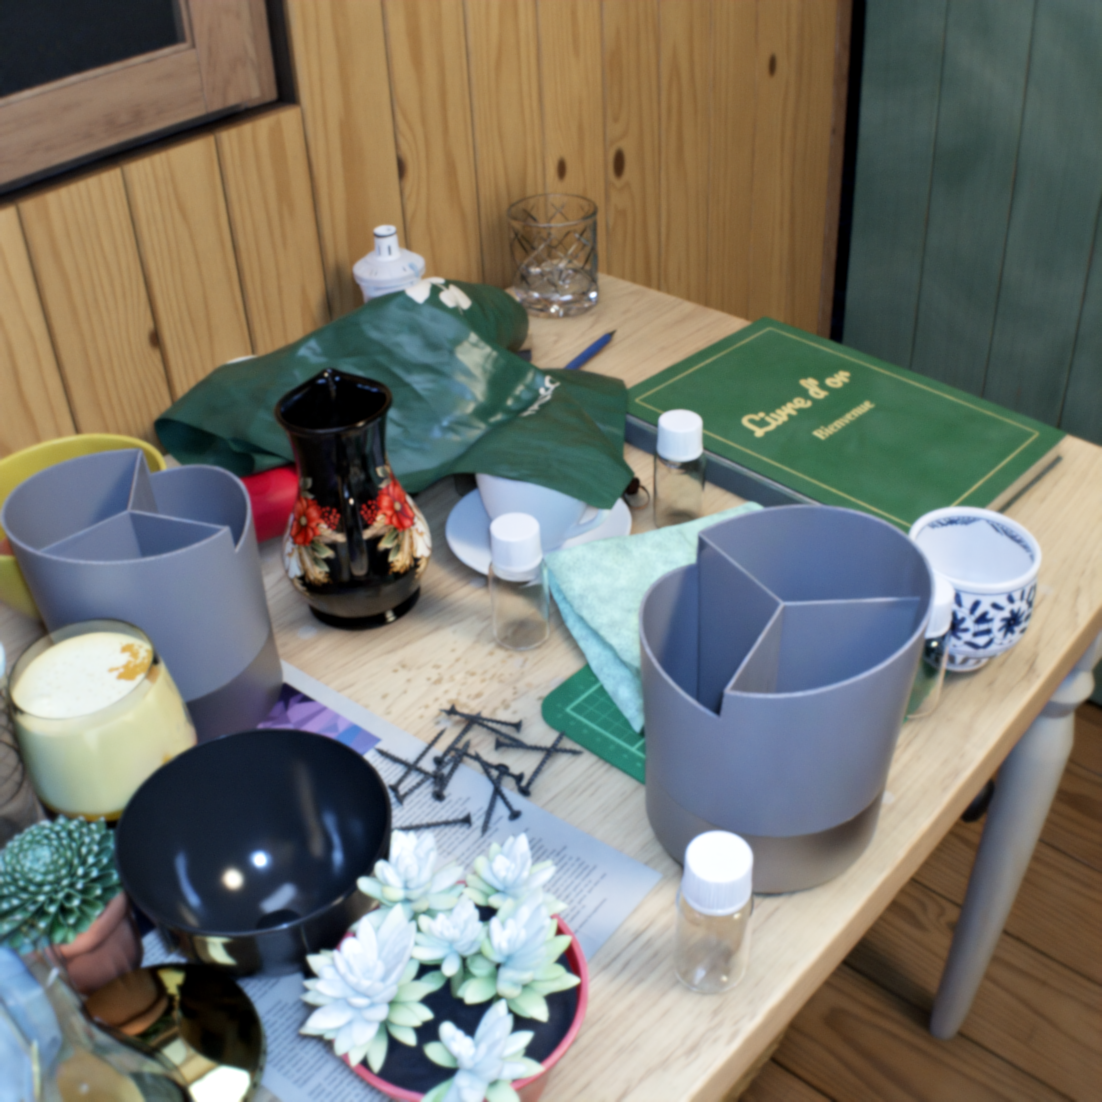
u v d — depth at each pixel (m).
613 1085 0.509
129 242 0.874
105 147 0.828
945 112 1.479
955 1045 1.294
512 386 0.865
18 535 0.646
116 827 0.533
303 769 0.594
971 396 0.939
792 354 1.007
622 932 0.577
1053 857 1.505
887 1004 1.349
